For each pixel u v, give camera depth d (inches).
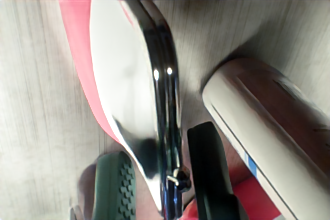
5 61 7.67
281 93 8.98
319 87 12.65
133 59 4.67
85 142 10.00
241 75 9.47
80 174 10.75
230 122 9.21
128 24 4.60
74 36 6.26
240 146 8.90
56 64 8.14
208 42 9.44
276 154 8.00
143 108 4.93
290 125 8.14
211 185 5.02
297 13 10.03
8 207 10.45
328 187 7.11
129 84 5.06
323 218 7.00
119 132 6.81
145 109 4.93
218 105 9.65
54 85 8.47
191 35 9.08
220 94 9.63
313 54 11.40
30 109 8.64
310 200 7.24
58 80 8.42
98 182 5.87
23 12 7.18
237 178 14.49
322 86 12.68
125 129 6.06
